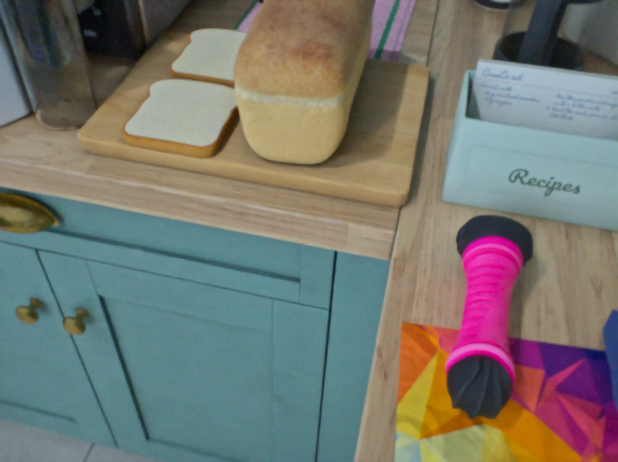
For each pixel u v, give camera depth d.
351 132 0.626
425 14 0.864
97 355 0.940
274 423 0.951
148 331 0.869
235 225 0.598
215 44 0.726
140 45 0.729
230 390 0.929
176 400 0.997
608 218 0.548
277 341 0.791
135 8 0.700
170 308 0.800
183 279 0.752
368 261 0.645
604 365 0.455
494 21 0.852
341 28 0.545
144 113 0.621
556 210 0.556
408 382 0.442
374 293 0.678
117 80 0.727
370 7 0.620
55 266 0.799
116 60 0.760
